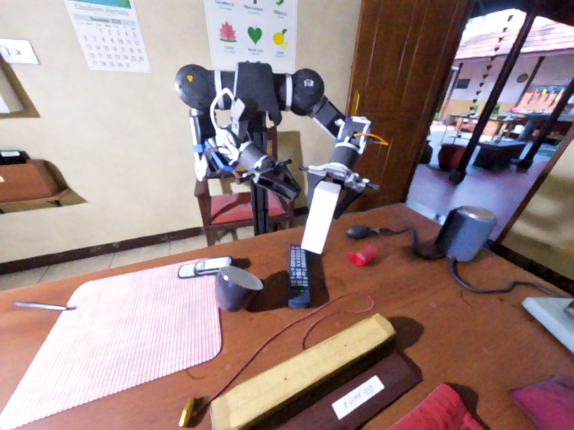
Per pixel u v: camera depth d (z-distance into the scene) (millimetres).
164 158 1537
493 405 336
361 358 378
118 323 430
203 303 476
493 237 2061
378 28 1552
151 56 1255
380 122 1957
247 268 575
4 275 1485
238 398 304
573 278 1469
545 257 1575
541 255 1593
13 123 1168
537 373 377
